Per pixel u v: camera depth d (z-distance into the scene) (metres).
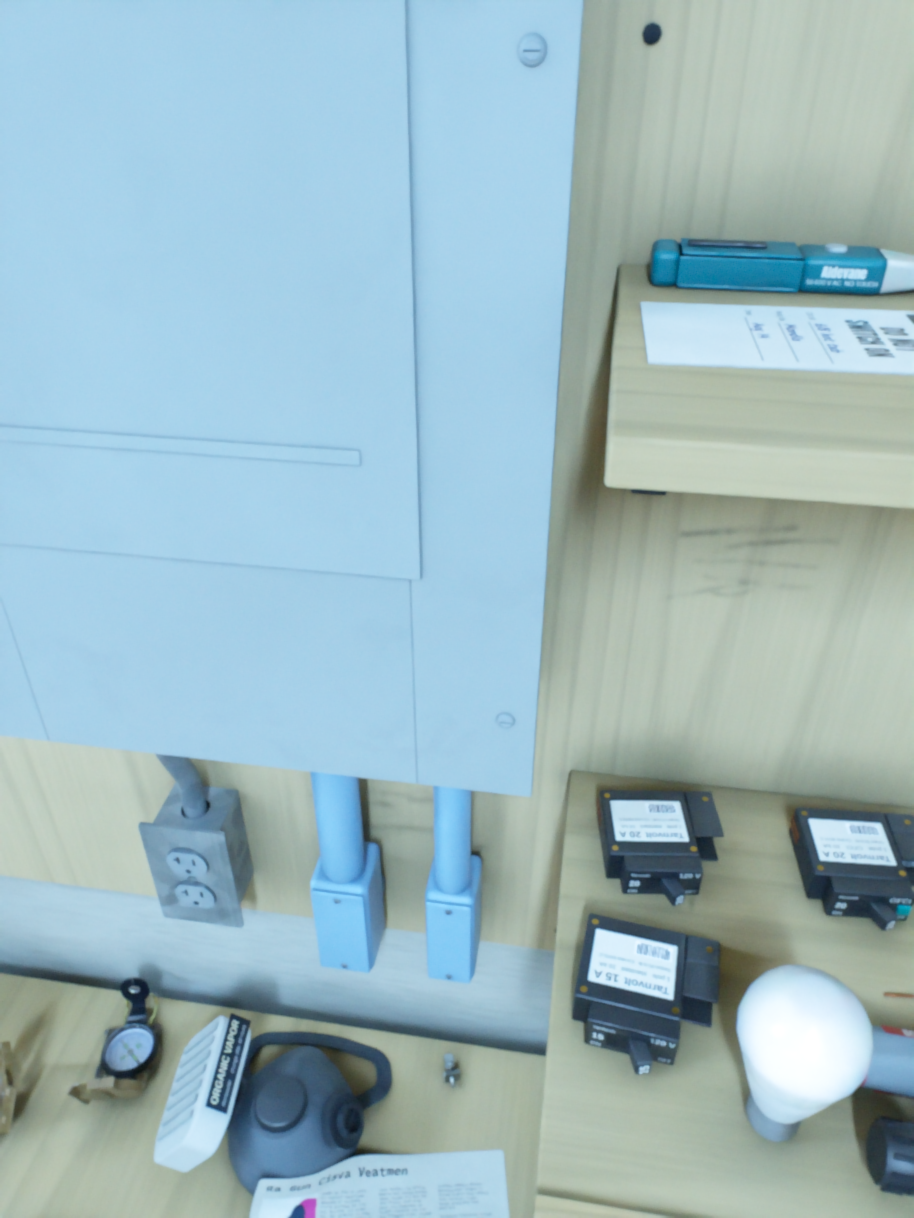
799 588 0.567
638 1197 0.446
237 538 0.488
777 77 0.421
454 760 0.557
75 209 0.403
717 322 0.395
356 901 0.700
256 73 0.361
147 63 0.366
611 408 0.324
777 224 0.455
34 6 0.361
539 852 0.739
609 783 0.670
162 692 0.564
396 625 0.506
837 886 0.566
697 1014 0.522
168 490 0.478
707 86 0.427
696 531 0.556
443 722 0.541
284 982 0.935
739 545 0.557
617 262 0.477
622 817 0.611
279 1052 0.890
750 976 0.543
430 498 0.458
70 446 0.472
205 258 0.406
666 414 0.317
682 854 0.586
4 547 0.519
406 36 0.347
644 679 0.625
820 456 0.295
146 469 0.473
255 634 0.526
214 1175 0.800
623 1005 0.501
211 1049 0.780
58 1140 0.824
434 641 0.508
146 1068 0.864
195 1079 0.775
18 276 0.425
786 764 0.647
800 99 0.424
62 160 0.392
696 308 0.410
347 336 0.416
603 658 0.621
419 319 0.408
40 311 0.433
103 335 0.435
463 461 0.444
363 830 0.758
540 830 0.724
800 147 0.435
